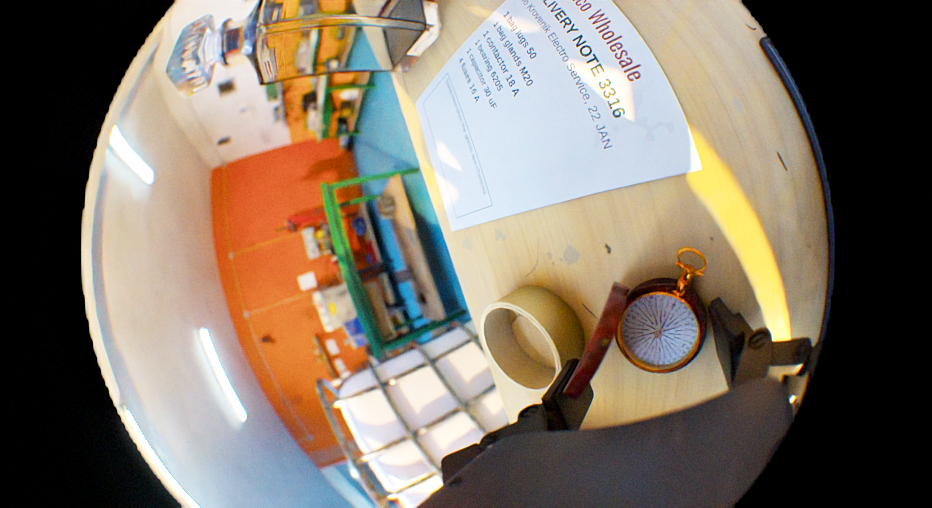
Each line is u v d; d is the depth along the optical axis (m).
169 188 1.123
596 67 0.077
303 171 3.407
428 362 0.816
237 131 2.147
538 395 0.192
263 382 2.472
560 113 0.106
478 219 0.195
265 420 1.974
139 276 0.544
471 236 0.213
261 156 2.976
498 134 0.148
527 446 0.052
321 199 3.542
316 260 3.377
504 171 0.155
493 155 0.159
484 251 0.204
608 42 0.064
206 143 1.827
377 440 0.575
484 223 0.193
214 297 2.055
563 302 0.145
